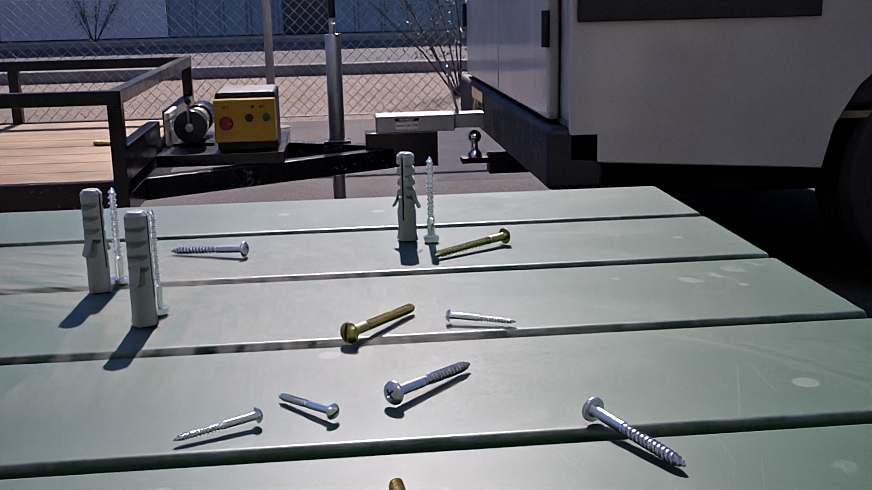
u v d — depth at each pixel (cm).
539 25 303.8
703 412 49.3
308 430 48.3
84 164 333.2
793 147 297.6
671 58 288.1
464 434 47.5
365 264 77.3
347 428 48.4
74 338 62.1
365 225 90.1
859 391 51.4
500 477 43.2
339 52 393.6
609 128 290.9
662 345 58.6
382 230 89.5
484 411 50.0
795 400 50.5
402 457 45.3
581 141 290.9
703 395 51.3
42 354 59.5
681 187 334.6
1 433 48.7
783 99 294.0
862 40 292.4
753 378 53.4
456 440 47.3
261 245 83.8
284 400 51.4
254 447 46.7
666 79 289.3
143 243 62.7
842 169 305.4
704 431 48.3
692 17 284.9
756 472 43.2
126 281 73.1
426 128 379.8
